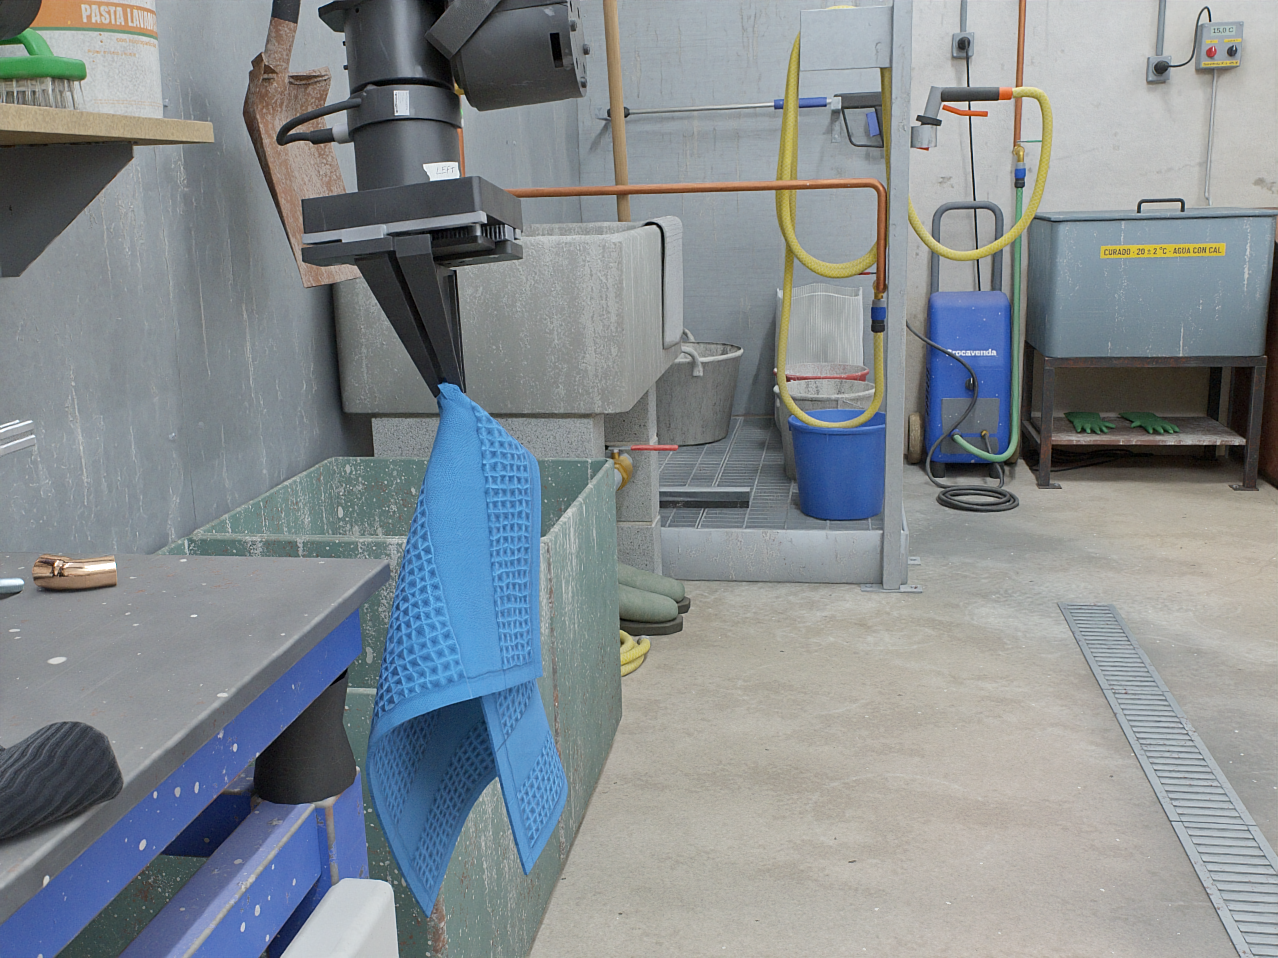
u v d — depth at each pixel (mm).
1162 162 4045
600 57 4252
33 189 1321
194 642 546
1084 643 2561
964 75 4082
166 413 1687
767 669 2485
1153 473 3997
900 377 2809
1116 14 3969
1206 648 2525
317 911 619
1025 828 1852
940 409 3962
